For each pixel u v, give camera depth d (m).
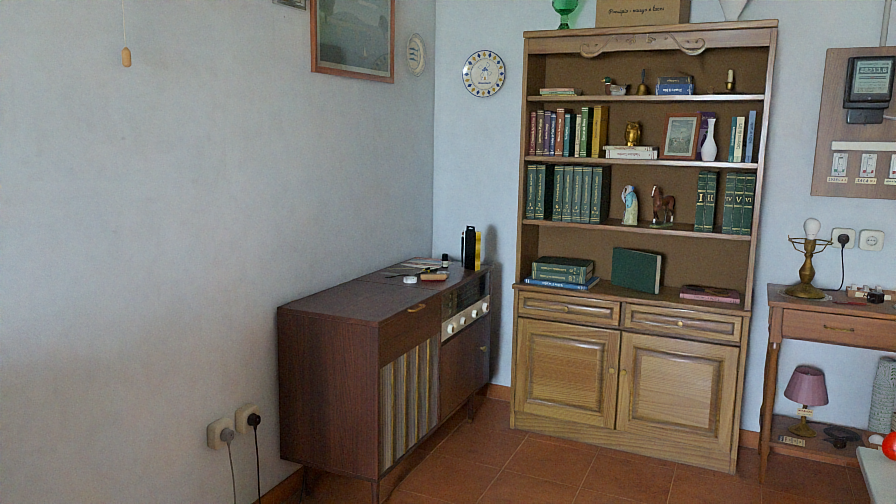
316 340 2.386
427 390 2.697
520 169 3.057
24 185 1.582
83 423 1.779
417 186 3.432
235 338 2.284
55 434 1.709
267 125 2.340
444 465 2.895
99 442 1.829
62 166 1.663
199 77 2.040
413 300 2.555
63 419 1.726
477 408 3.492
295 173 2.506
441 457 2.965
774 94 2.880
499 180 3.445
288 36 2.404
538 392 3.152
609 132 3.153
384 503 2.596
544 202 3.098
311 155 2.587
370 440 2.351
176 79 1.961
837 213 2.848
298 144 2.508
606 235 3.228
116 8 1.764
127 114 1.820
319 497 2.631
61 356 1.705
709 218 2.788
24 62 1.559
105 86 1.753
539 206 3.097
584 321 3.016
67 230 1.690
